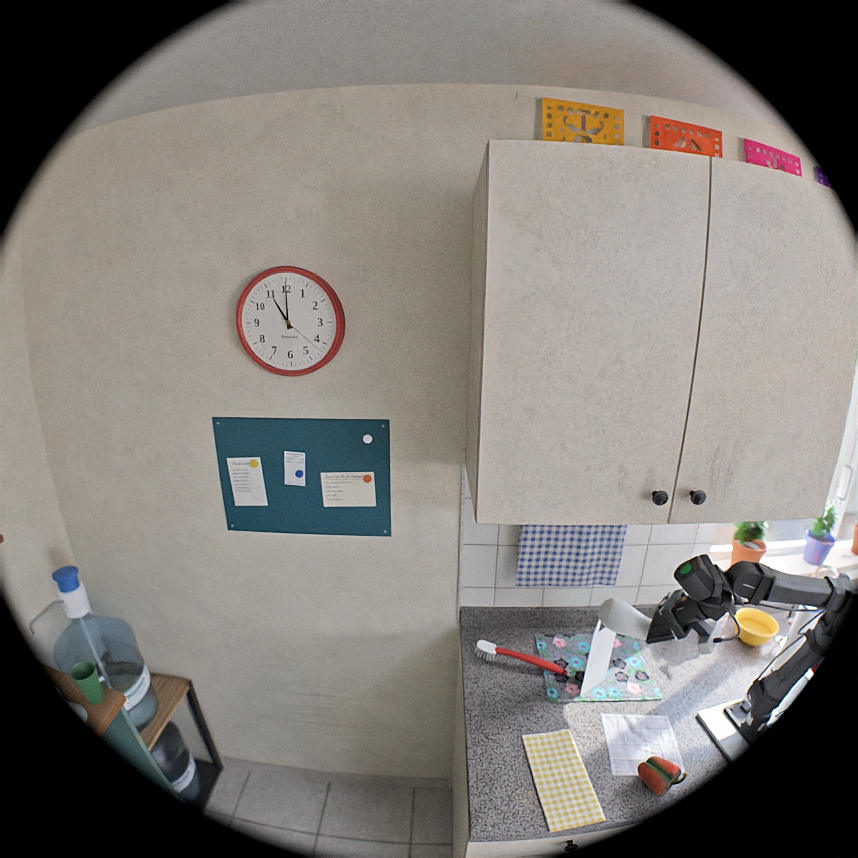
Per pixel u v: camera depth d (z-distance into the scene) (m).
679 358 0.697
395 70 0.822
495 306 0.687
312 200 0.955
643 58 0.708
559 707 0.930
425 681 1.304
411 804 1.383
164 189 0.954
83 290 1.022
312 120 0.908
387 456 1.104
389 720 1.359
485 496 0.773
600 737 0.839
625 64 0.743
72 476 1.166
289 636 1.277
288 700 1.354
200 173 0.943
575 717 0.899
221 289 1.014
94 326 1.047
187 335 1.046
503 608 1.205
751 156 0.883
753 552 1.153
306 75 0.827
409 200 0.950
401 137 0.914
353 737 1.391
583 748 0.816
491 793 0.725
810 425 0.717
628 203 0.638
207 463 1.134
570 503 0.771
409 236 0.970
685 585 0.755
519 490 0.768
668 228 0.644
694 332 0.685
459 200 0.946
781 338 0.680
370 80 0.862
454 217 0.956
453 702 1.326
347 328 1.029
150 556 1.224
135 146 0.925
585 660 1.071
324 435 1.095
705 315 0.677
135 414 1.106
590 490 0.764
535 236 0.657
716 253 0.650
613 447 0.741
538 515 0.780
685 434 0.731
